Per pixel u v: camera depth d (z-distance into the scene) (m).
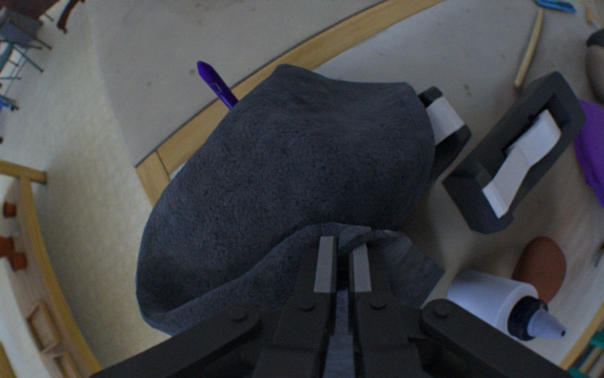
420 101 0.138
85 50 1.415
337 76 0.217
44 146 1.350
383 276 0.092
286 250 0.119
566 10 0.178
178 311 0.115
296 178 0.129
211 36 0.243
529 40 0.191
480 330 0.054
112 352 1.071
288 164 0.131
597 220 0.152
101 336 1.093
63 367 0.838
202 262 0.132
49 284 0.933
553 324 0.068
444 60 0.205
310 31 0.227
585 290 0.144
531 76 0.187
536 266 0.131
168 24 0.257
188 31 0.249
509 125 0.152
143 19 0.268
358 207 0.127
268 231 0.130
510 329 0.094
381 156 0.128
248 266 0.129
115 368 0.052
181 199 0.138
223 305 0.111
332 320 0.087
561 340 0.142
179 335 0.067
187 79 0.239
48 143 1.343
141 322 1.067
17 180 1.053
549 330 0.067
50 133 1.353
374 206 0.129
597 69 0.135
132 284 1.097
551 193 0.171
